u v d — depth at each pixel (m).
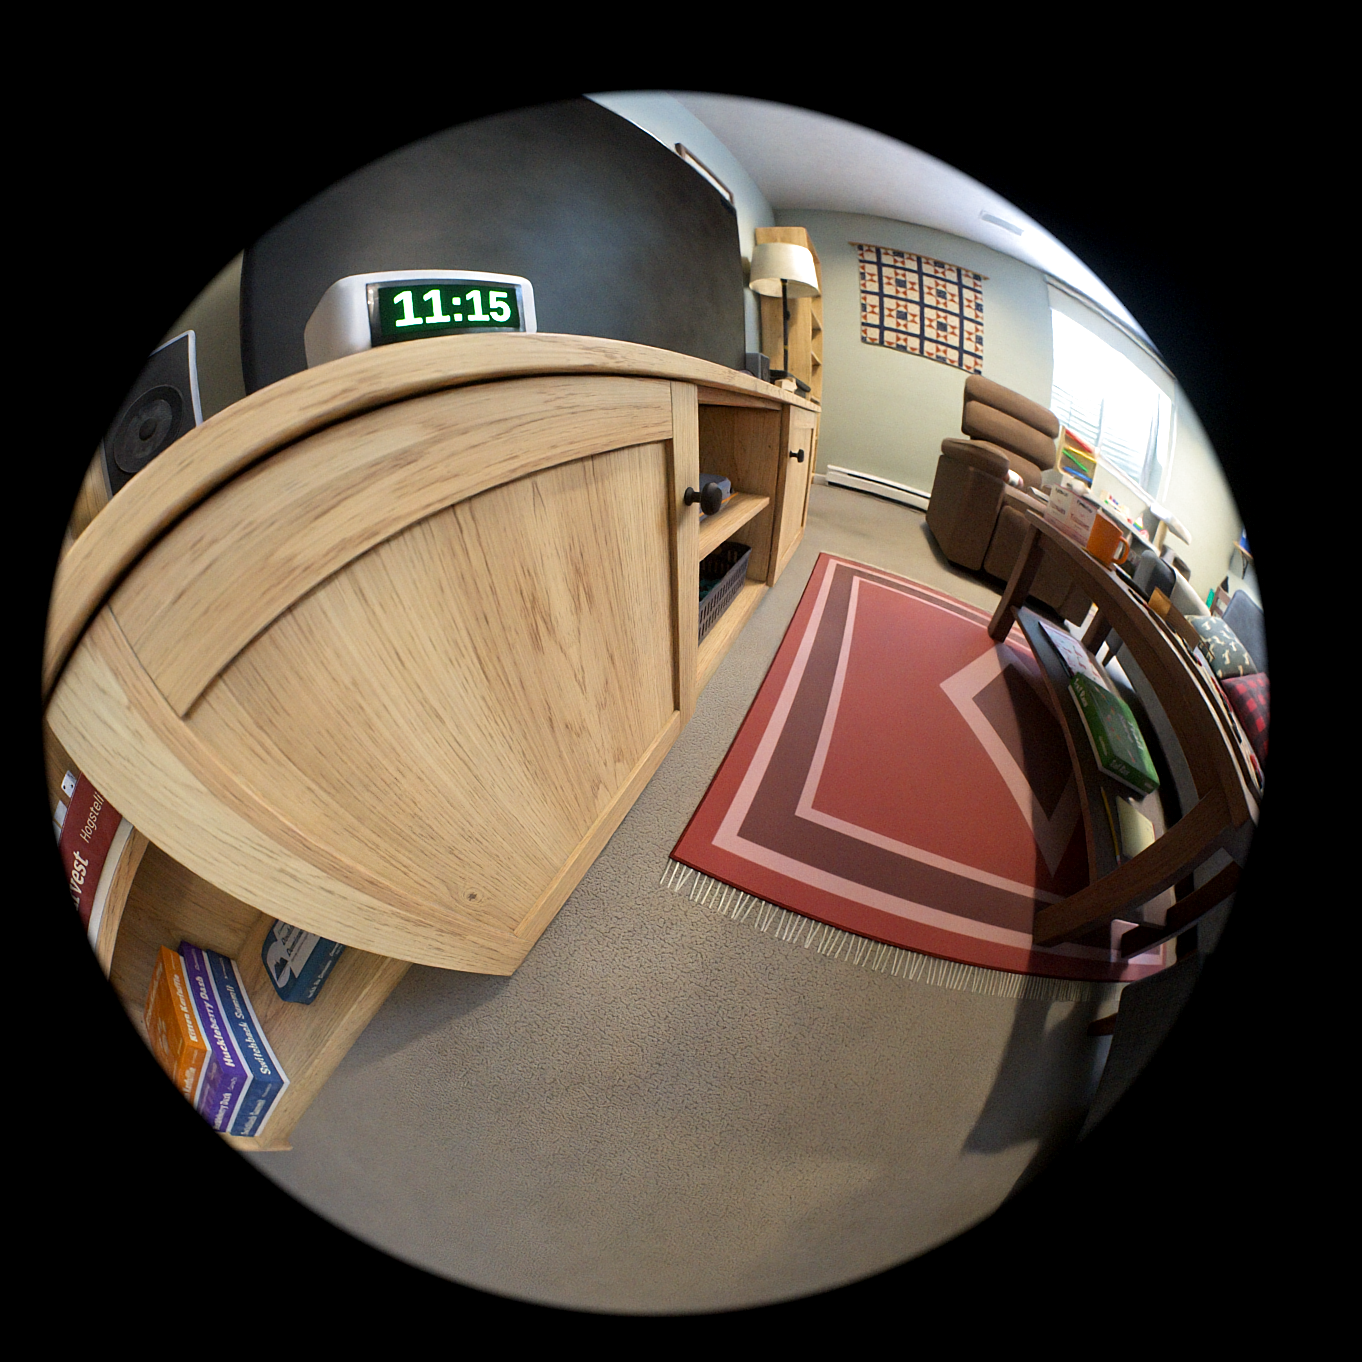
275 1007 0.161
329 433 0.062
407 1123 0.145
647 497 0.267
